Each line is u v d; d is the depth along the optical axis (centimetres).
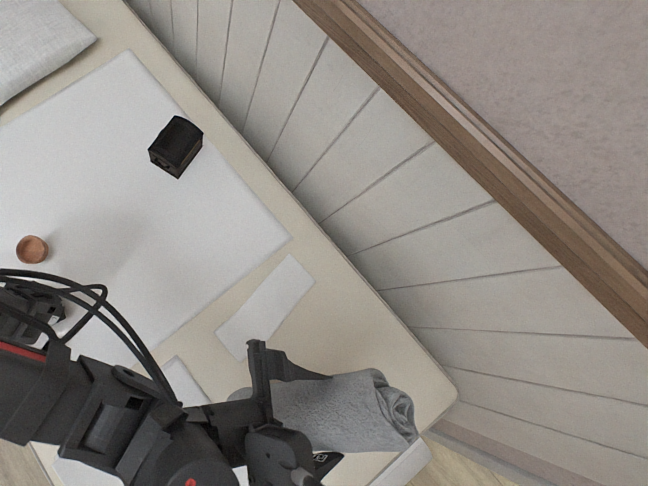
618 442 41.3
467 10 28.4
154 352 54.4
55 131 64.1
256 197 60.8
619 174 26.5
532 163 31.2
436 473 109.5
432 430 85.8
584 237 29.4
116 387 26.0
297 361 54.0
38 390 22.6
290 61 49.3
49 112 65.1
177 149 57.0
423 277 53.4
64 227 59.3
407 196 46.0
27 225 59.4
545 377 44.8
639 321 30.4
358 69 40.4
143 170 62.1
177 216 59.9
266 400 33.0
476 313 48.4
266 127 66.0
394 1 32.8
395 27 34.2
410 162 42.2
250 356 34.3
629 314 30.8
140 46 69.2
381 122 42.2
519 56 27.3
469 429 70.4
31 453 110.8
